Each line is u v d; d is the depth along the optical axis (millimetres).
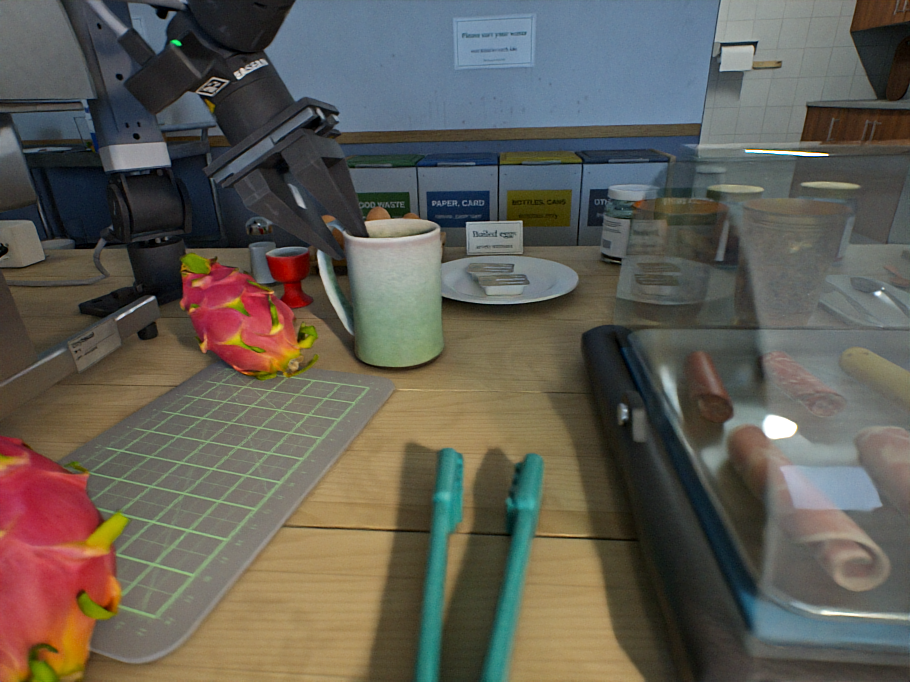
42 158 1643
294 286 643
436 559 253
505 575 245
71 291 727
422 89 1968
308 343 469
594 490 333
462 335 556
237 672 233
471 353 516
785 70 4177
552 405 426
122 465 364
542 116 1971
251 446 380
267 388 456
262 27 372
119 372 500
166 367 507
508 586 238
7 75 425
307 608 261
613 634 244
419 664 207
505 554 288
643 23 1828
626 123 1957
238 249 913
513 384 458
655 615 252
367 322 472
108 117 592
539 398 436
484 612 256
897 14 3546
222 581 273
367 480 348
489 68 1920
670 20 1818
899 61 3745
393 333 468
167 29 406
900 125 3265
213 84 390
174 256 679
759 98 4268
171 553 291
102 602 236
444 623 251
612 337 461
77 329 601
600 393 384
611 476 345
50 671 196
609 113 1948
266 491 335
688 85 1891
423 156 1977
